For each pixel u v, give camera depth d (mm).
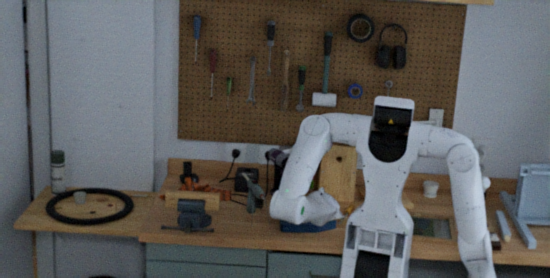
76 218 3153
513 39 3365
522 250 2998
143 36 3311
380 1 3296
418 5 3300
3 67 3156
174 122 3481
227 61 3374
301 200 2361
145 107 3400
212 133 3467
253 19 3322
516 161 3523
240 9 3310
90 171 3486
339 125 2478
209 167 3502
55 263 3683
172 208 3162
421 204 3360
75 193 3341
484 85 3424
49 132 3482
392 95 3413
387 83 3397
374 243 2497
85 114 3410
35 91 3432
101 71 3355
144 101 3392
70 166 3480
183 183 3409
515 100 3443
